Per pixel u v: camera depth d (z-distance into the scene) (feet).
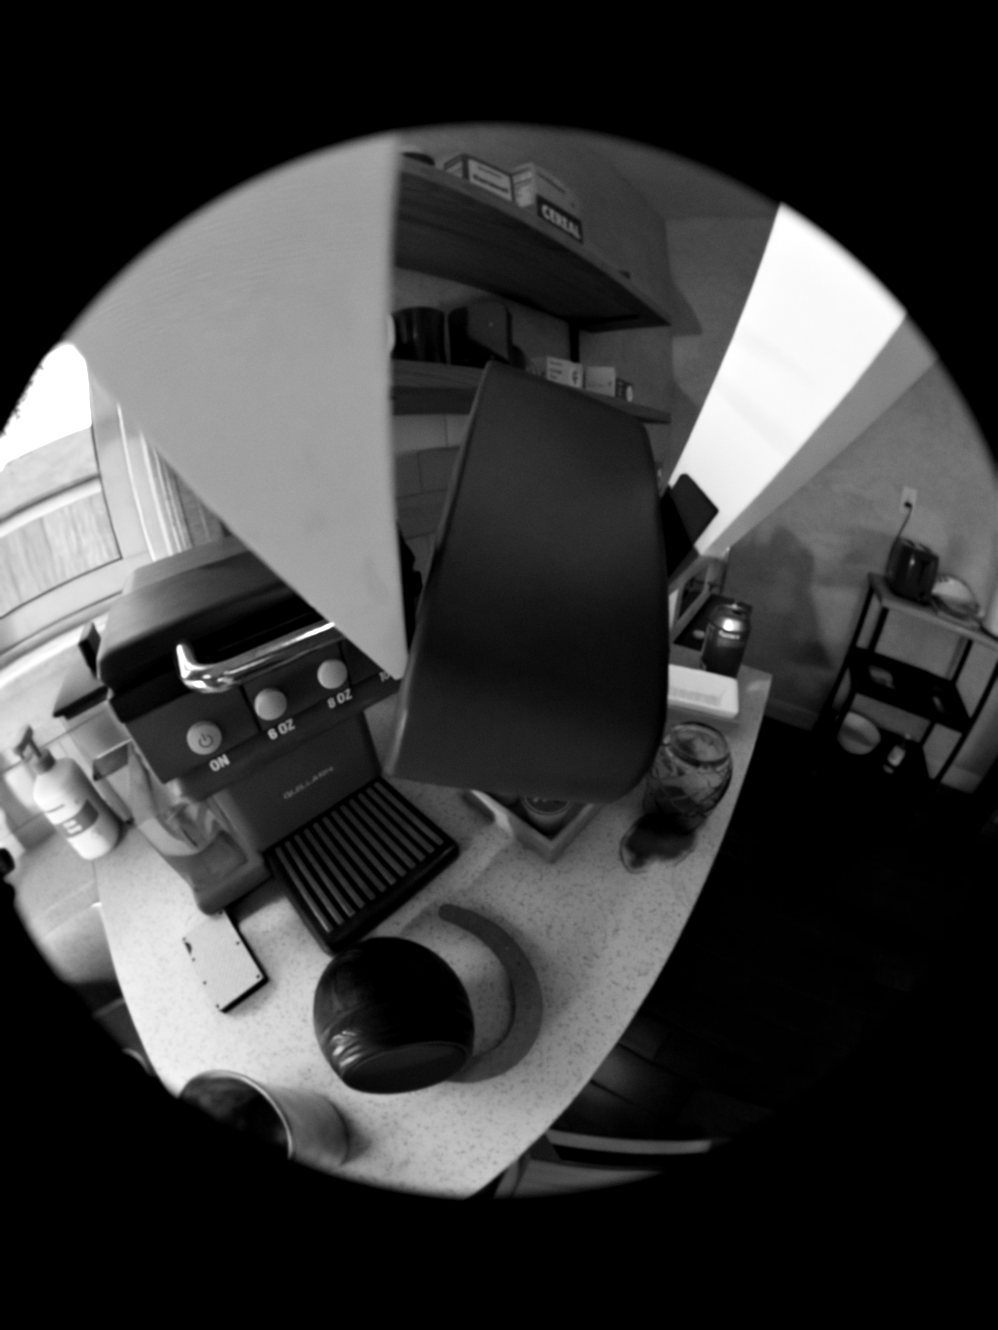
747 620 1.669
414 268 1.594
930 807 3.565
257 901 0.998
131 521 1.321
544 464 0.194
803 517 4.435
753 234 2.736
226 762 0.542
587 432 0.216
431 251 1.413
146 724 0.432
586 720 0.165
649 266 3.429
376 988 0.540
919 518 3.229
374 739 1.683
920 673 3.781
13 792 0.877
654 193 2.686
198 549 1.005
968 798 3.358
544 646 0.165
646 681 0.176
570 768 0.170
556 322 2.642
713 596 3.377
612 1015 0.718
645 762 0.175
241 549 0.879
